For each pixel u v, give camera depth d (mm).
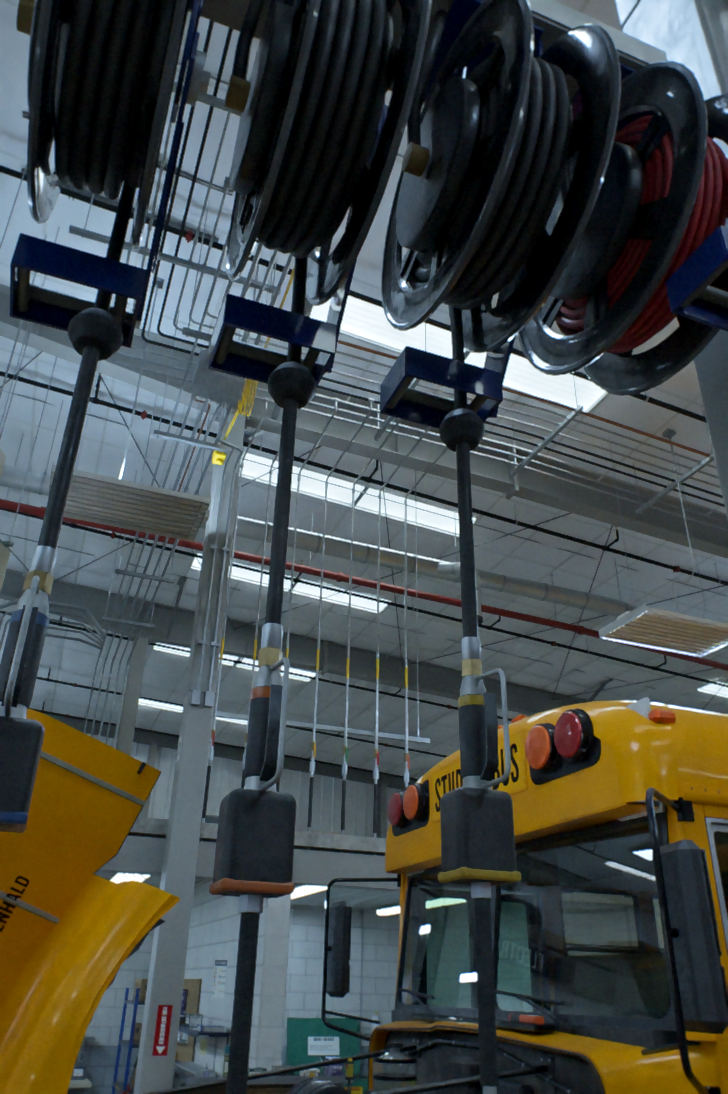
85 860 2377
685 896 2367
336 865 6820
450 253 1227
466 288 1306
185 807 6263
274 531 1126
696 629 7903
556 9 1468
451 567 9701
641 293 1258
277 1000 6202
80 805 2396
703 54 1682
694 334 1323
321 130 1087
